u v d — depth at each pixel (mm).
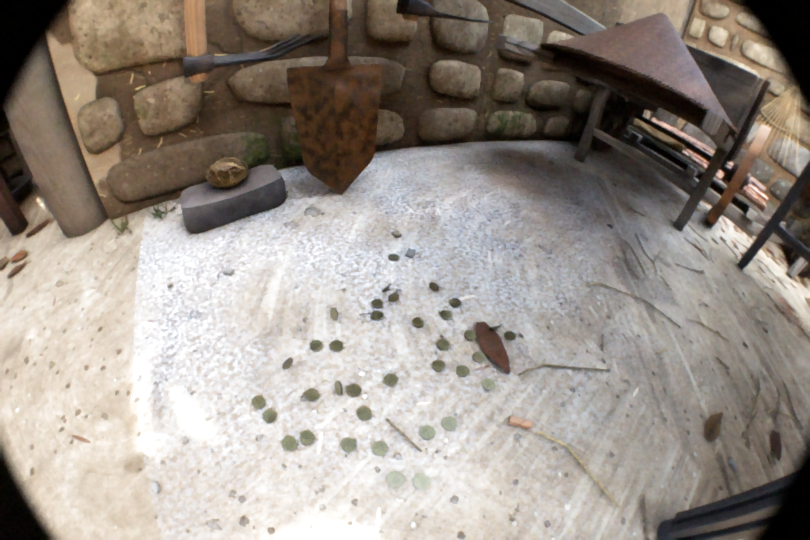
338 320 411
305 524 229
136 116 418
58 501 161
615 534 227
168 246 471
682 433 314
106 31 281
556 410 344
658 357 415
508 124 1004
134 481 211
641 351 422
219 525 209
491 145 1002
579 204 772
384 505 254
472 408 341
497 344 406
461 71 752
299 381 340
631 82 512
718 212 810
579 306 482
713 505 174
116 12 271
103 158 423
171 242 480
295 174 691
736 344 454
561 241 618
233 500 230
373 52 619
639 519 235
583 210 750
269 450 276
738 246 872
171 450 248
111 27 282
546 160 993
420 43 655
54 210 397
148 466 228
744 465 263
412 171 757
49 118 300
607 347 424
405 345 396
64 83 288
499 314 451
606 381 378
